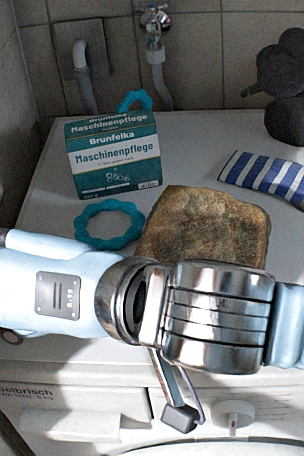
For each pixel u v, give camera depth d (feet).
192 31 2.963
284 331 1.118
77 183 2.527
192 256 1.888
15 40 2.983
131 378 1.903
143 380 1.904
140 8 2.742
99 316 1.238
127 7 2.877
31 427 2.065
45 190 2.690
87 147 2.399
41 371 1.936
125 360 1.935
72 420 2.083
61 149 2.941
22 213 2.592
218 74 3.152
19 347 2.007
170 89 3.248
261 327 1.071
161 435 2.284
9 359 1.975
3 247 1.404
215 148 2.825
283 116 2.722
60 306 1.307
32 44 3.063
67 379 1.940
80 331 1.308
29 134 3.282
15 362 1.968
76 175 2.492
